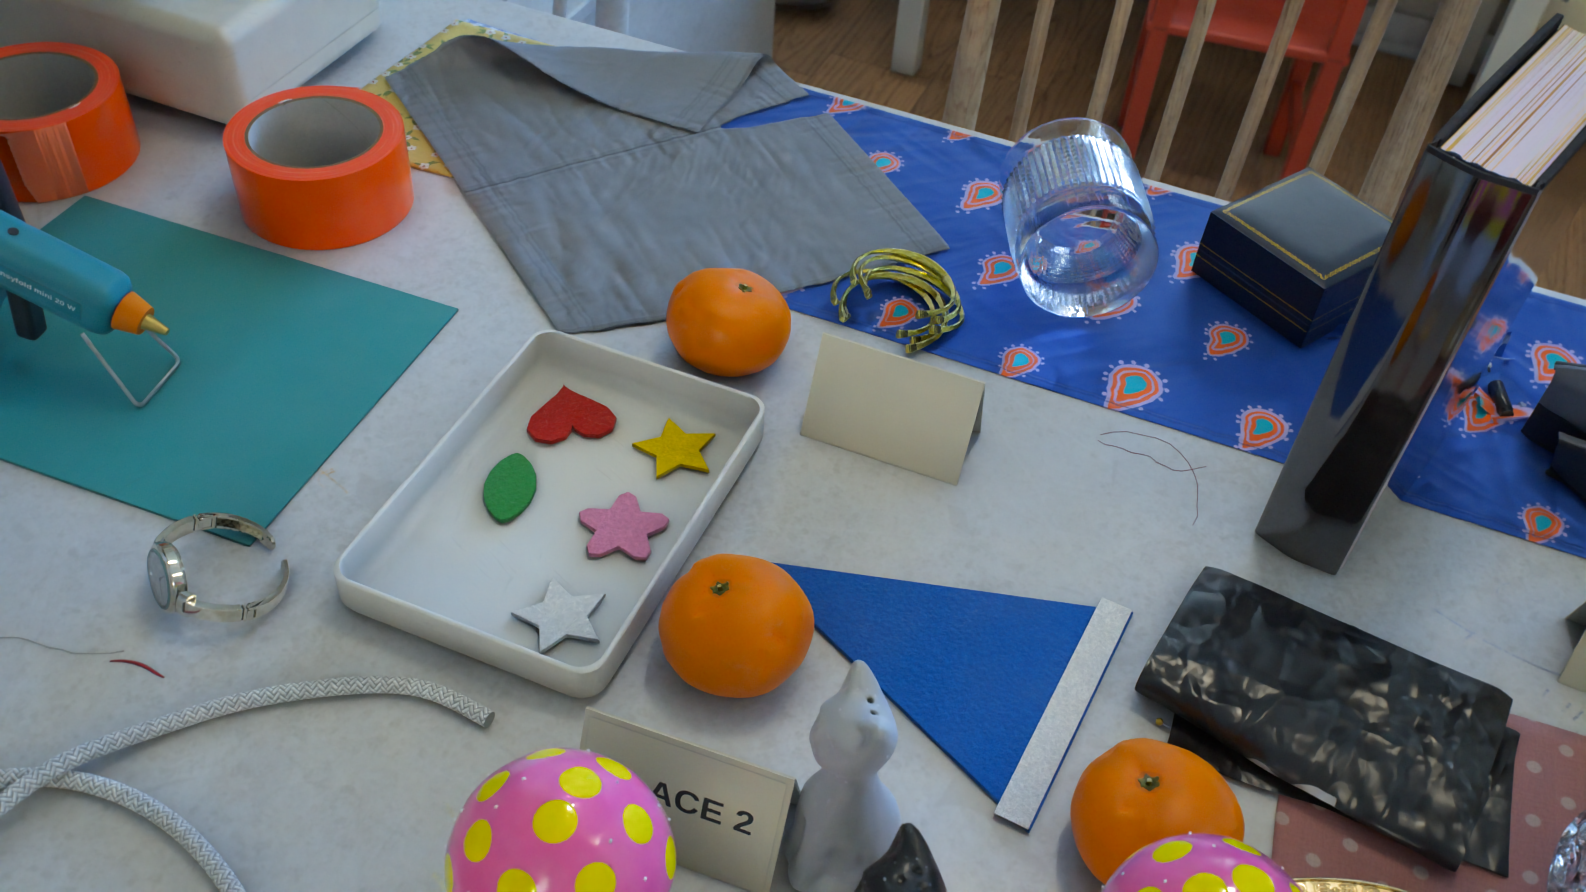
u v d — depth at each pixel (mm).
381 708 628
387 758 610
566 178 918
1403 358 627
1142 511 748
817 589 691
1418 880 604
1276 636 673
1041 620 687
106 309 710
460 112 965
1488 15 2512
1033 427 788
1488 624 710
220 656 641
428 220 882
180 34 882
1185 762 583
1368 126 2489
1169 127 1223
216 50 880
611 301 835
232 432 738
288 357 781
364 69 1000
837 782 540
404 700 632
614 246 872
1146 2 2760
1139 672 673
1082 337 846
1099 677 664
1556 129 591
